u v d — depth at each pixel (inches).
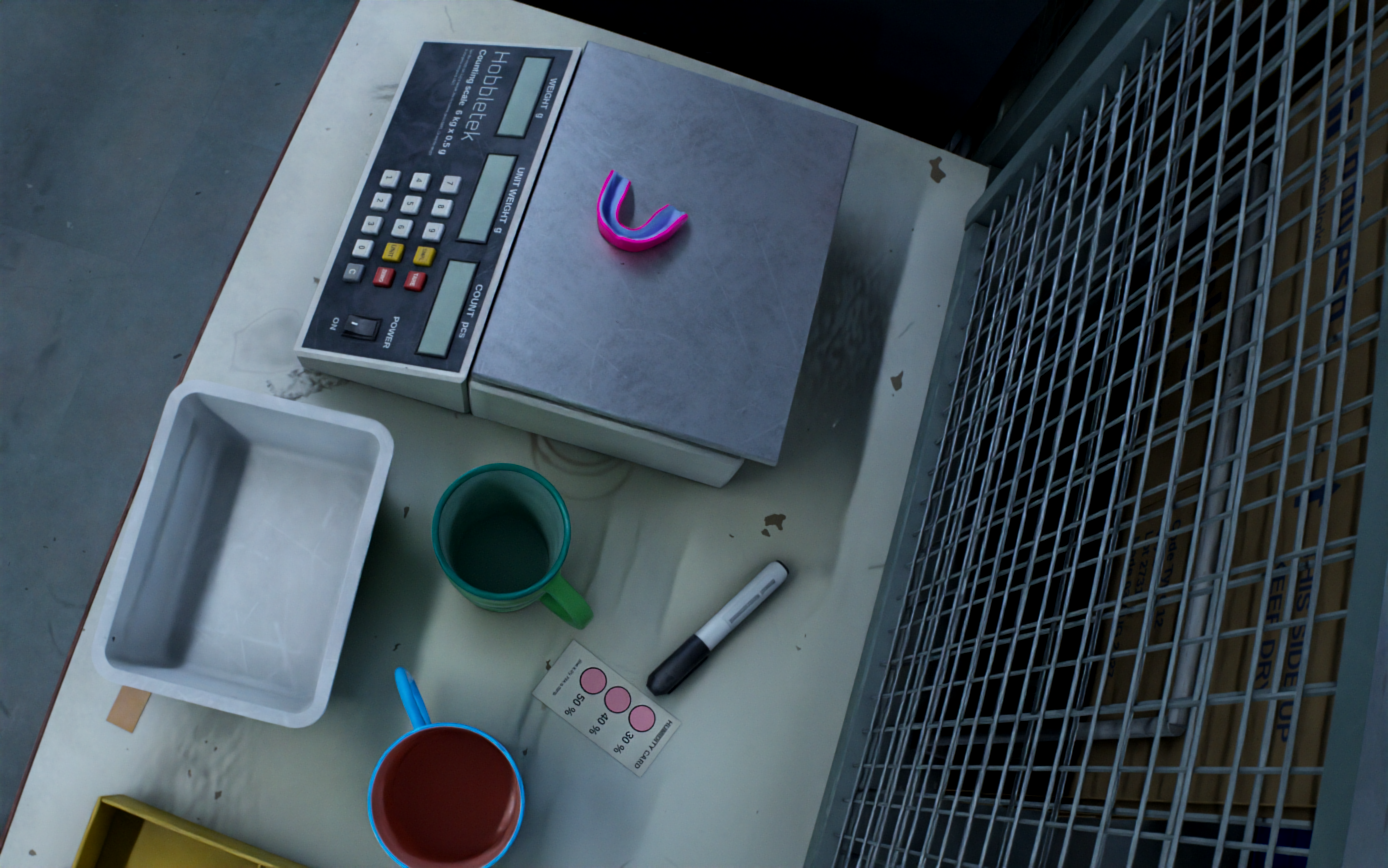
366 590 30.43
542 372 28.20
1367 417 34.38
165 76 70.10
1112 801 18.13
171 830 28.32
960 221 35.18
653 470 32.16
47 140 68.16
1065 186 77.40
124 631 27.20
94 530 63.83
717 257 29.47
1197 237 52.00
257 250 31.91
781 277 29.60
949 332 32.25
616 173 29.22
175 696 26.38
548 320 28.50
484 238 29.54
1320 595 34.33
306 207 32.37
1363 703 10.80
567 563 31.31
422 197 30.41
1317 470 36.53
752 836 30.48
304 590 30.08
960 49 34.86
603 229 28.59
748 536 32.14
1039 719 18.99
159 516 27.94
